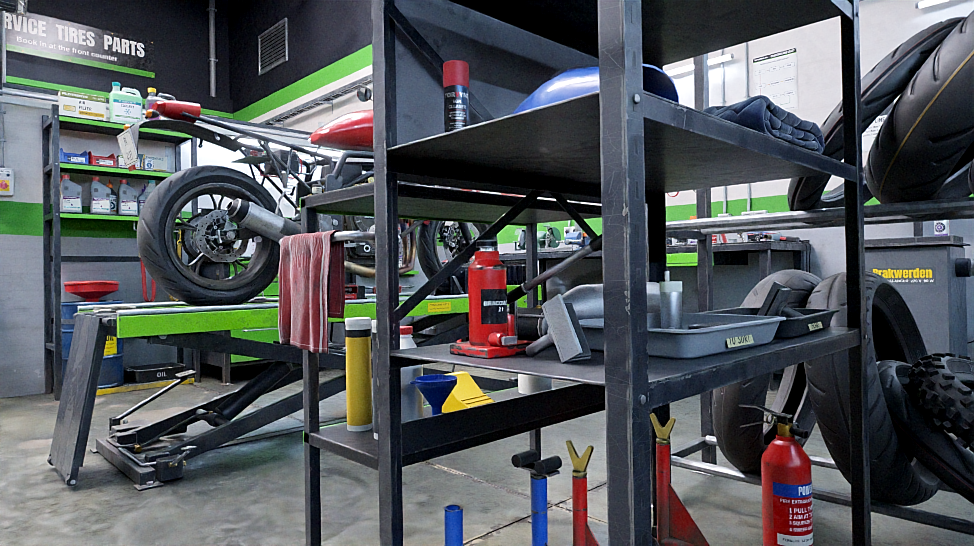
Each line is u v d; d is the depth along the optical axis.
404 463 1.136
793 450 1.468
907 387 1.670
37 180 4.021
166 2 10.489
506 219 1.267
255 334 4.346
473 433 1.241
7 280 3.903
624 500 0.691
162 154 4.548
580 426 2.912
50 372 4.019
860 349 1.284
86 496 2.080
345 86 7.963
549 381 1.677
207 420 2.652
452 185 1.206
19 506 1.998
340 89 8.052
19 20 9.078
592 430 2.835
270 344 2.545
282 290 1.227
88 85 9.552
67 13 9.497
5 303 3.894
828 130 1.473
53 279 3.775
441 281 1.143
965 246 3.532
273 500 2.013
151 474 2.179
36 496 2.088
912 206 1.468
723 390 1.656
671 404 3.358
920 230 3.537
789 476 1.451
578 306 1.228
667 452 1.518
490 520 1.819
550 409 1.407
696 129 0.805
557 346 0.881
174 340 2.289
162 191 2.481
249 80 10.577
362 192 1.144
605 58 0.705
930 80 1.325
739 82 4.467
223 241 2.561
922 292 3.208
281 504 1.976
